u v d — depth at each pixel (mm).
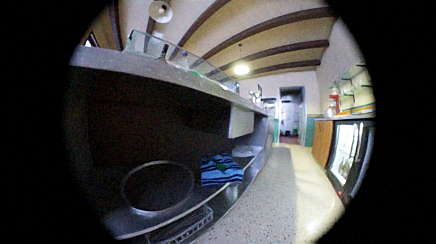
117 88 126
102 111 236
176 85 153
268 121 957
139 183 245
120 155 308
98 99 193
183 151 662
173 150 596
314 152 1025
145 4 433
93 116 192
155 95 226
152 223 105
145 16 650
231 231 287
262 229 263
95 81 65
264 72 2728
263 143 951
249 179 762
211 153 768
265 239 183
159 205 180
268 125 974
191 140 723
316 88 1627
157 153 501
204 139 835
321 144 816
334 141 499
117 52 58
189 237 189
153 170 376
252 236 228
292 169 948
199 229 249
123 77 88
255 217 379
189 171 440
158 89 171
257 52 1793
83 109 128
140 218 102
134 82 115
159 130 519
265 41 1367
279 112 2573
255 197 597
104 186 121
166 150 554
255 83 3229
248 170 944
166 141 557
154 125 493
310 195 388
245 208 485
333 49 504
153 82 129
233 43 1497
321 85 1378
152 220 115
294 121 3483
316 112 1667
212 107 496
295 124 3703
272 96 2753
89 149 154
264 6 602
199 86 185
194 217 328
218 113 470
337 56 477
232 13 858
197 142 772
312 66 1517
